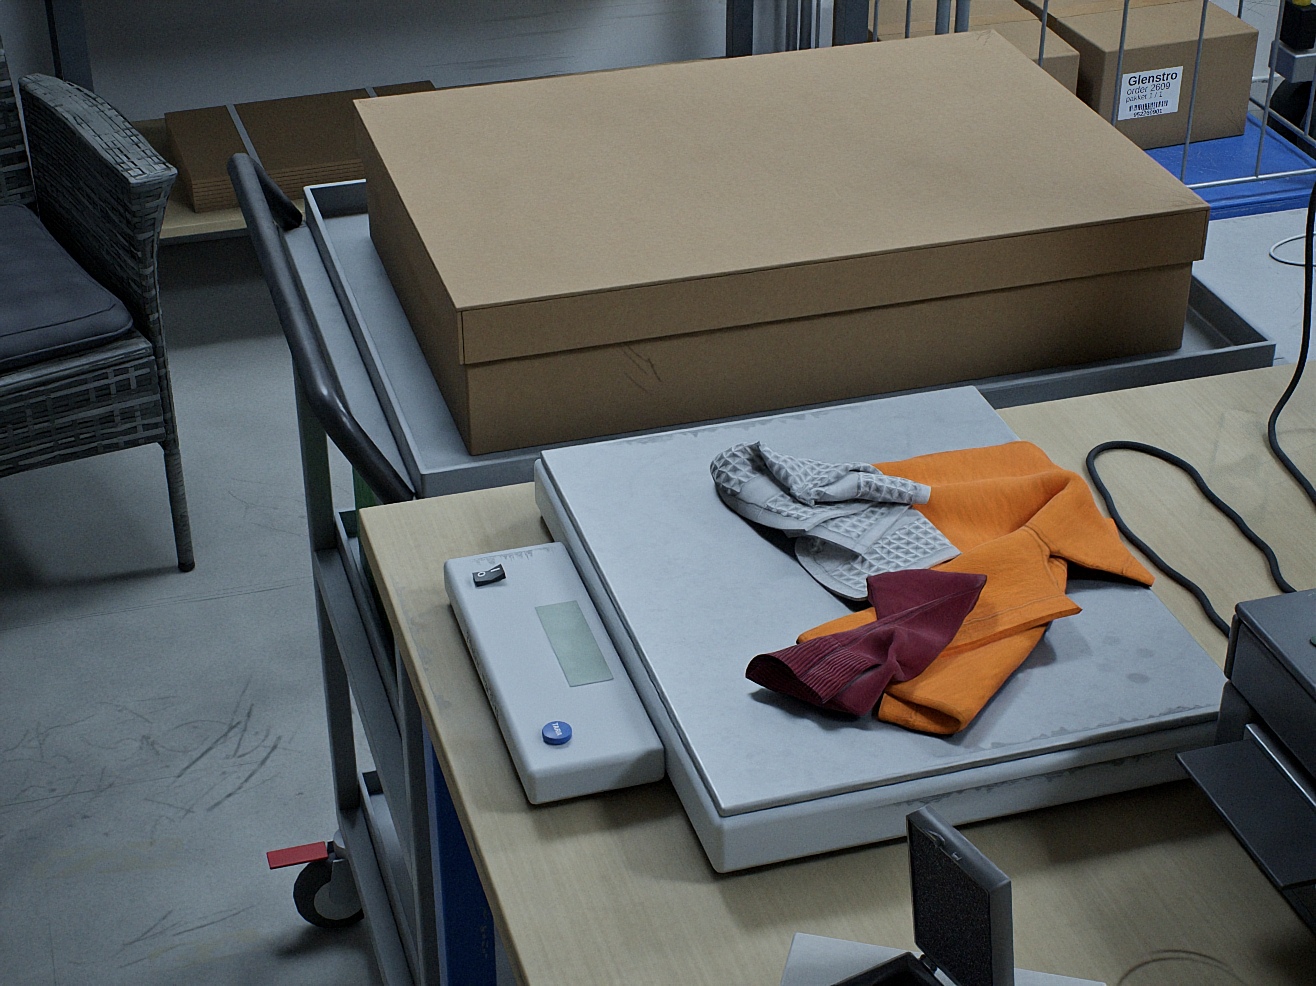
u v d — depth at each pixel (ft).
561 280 5.649
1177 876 4.202
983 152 6.336
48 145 10.311
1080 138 6.421
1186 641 4.551
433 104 6.648
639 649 4.538
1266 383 5.823
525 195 6.091
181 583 10.340
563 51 13.559
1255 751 4.109
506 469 5.574
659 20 13.638
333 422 5.446
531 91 6.734
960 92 6.722
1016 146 6.372
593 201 6.057
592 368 5.743
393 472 5.530
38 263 9.909
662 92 6.726
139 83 12.901
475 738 4.561
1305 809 3.969
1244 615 4.117
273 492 11.018
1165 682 4.433
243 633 10.001
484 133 6.459
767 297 5.767
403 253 6.305
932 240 5.845
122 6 12.650
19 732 9.394
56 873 8.643
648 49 13.713
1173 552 5.143
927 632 4.446
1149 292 6.135
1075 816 4.350
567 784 4.336
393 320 6.420
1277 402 5.737
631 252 5.787
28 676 9.729
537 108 6.620
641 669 4.518
